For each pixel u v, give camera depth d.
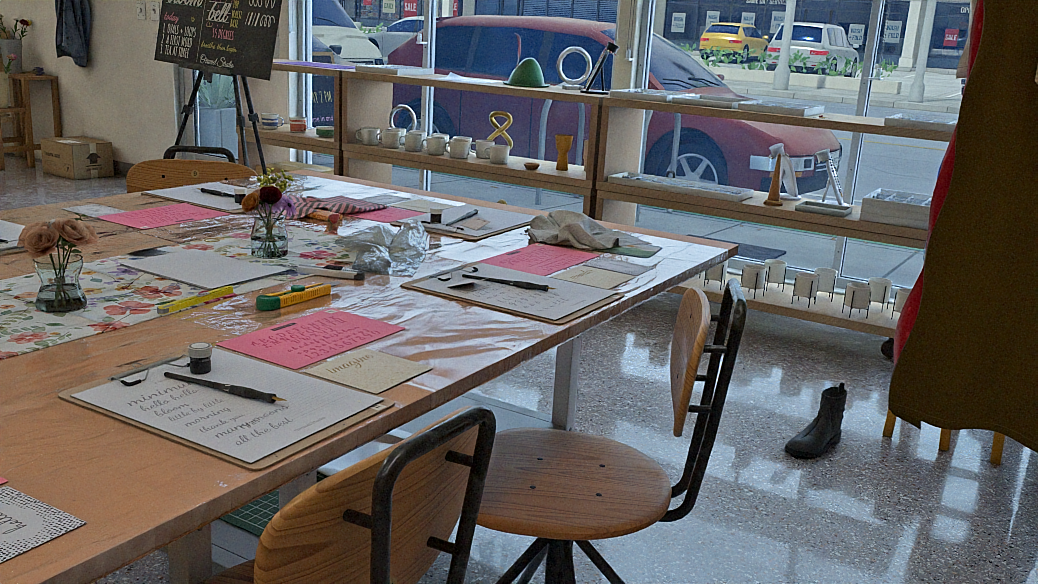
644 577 2.269
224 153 2.902
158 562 2.209
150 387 1.224
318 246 2.017
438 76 5.035
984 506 2.724
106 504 0.949
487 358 1.420
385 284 1.771
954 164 2.351
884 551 2.450
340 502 0.998
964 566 2.403
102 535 0.894
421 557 1.182
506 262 1.979
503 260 1.994
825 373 3.724
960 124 2.324
